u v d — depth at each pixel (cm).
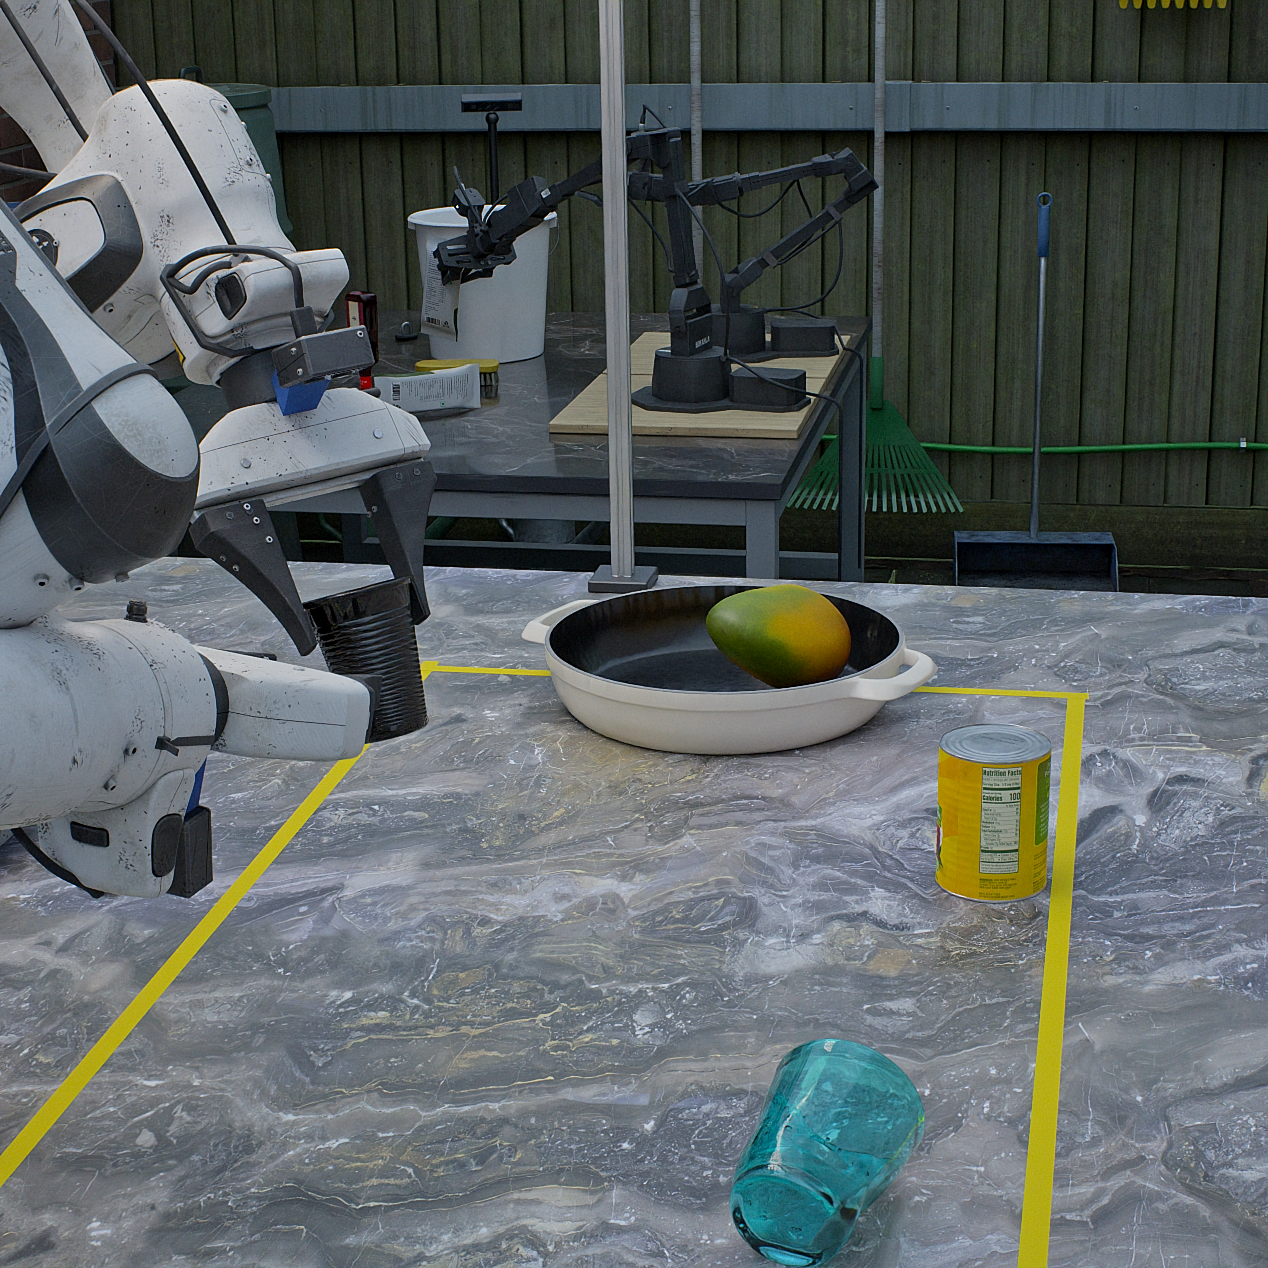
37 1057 135.0
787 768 178.2
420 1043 136.0
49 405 93.8
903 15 518.4
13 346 94.6
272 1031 137.8
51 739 96.2
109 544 95.4
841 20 521.5
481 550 492.3
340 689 113.2
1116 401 536.4
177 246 133.1
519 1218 117.5
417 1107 128.7
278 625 216.5
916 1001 140.0
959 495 550.6
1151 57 512.1
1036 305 532.8
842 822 167.5
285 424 132.5
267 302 128.9
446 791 174.9
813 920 151.5
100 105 147.4
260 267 127.6
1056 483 545.2
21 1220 118.0
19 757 94.6
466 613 219.0
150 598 225.9
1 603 98.0
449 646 209.3
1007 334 536.8
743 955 146.6
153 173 133.3
